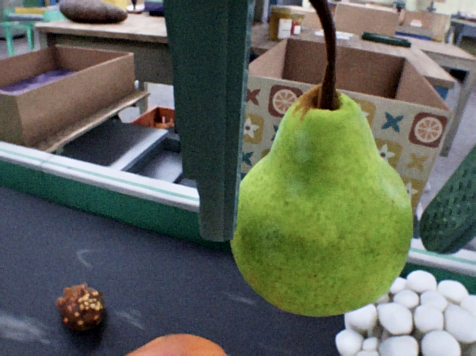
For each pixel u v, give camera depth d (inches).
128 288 10.73
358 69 31.84
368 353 6.65
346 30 93.72
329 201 4.30
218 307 10.43
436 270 11.13
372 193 4.38
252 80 18.55
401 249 4.50
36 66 37.90
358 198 4.32
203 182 3.59
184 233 13.53
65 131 29.14
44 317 9.41
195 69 2.54
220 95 2.70
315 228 4.28
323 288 4.45
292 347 9.39
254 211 4.77
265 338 9.60
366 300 4.70
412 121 17.10
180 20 2.23
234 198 3.83
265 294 4.99
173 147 41.44
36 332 8.96
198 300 10.60
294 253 4.38
